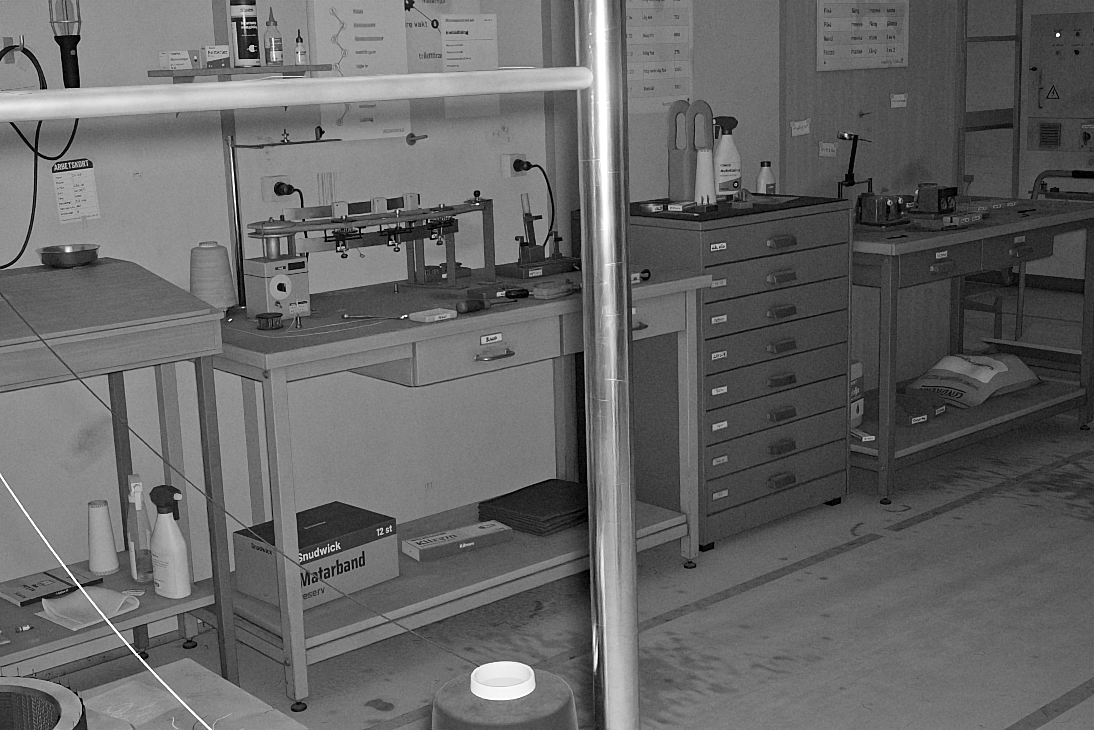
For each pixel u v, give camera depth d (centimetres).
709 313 435.0
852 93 555.4
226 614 343.5
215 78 380.5
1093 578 418.6
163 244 377.3
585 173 91.4
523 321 374.7
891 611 399.4
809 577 426.8
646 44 479.7
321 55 399.3
